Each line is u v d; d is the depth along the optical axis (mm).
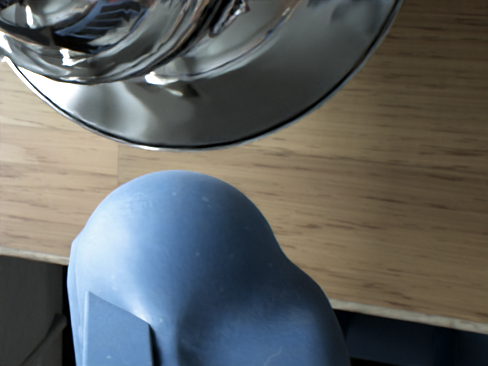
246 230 87
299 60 350
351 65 345
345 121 454
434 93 437
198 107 368
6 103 517
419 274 459
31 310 1040
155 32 262
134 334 83
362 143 454
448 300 457
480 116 433
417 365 762
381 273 465
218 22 278
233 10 284
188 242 85
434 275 457
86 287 91
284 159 469
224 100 363
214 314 85
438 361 717
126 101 378
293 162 468
